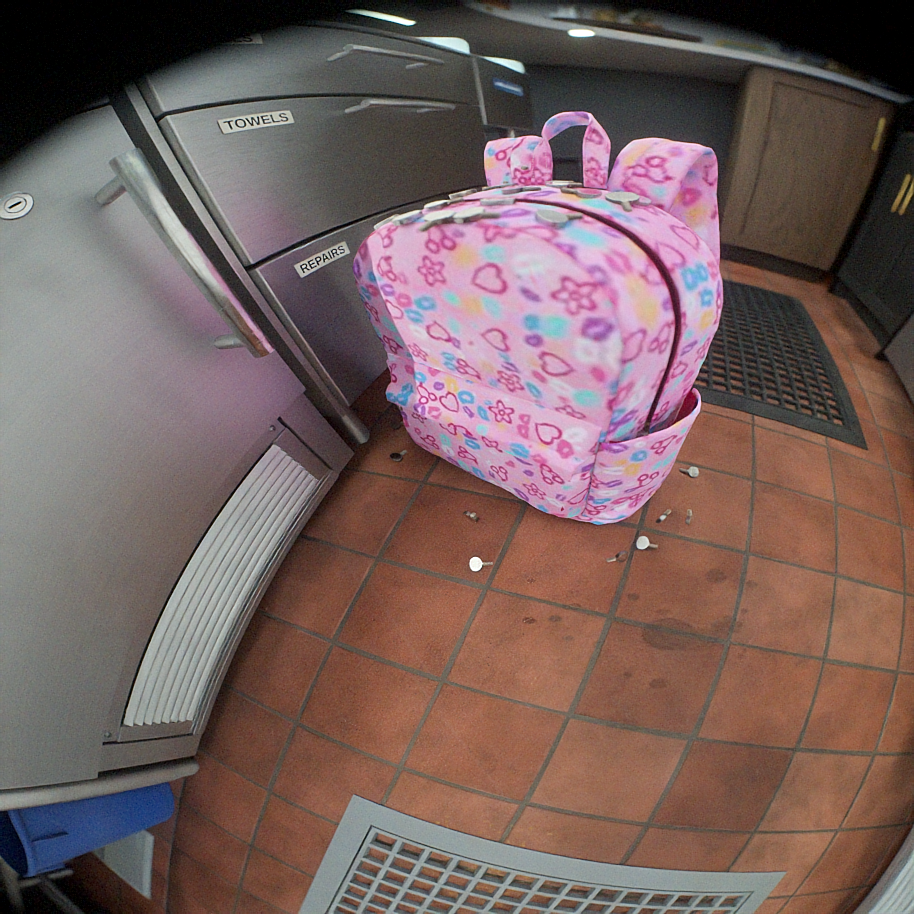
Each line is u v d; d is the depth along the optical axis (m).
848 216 0.509
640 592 0.453
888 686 0.346
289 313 0.291
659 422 0.351
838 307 0.808
